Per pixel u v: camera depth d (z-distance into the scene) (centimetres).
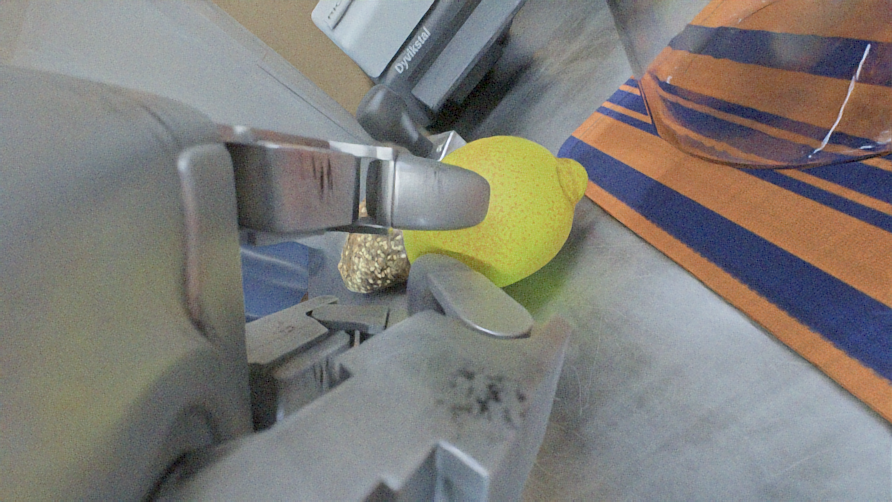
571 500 10.4
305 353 7.9
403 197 8.1
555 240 11.7
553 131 18.7
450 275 6.7
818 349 7.9
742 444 8.4
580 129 16.7
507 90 24.1
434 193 8.3
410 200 8.2
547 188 11.0
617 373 11.1
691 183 11.7
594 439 10.7
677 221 11.5
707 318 10.1
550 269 14.8
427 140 18.8
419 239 12.6
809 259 8.7
